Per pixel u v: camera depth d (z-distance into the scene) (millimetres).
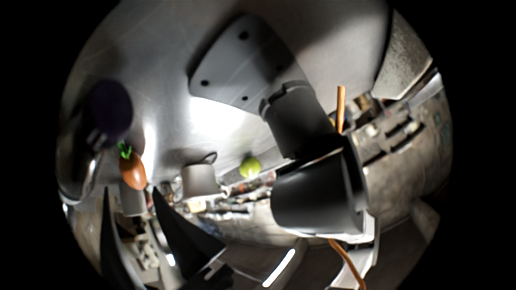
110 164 83
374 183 1442
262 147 315
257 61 62
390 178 1169
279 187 92
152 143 109
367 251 87
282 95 95
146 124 79
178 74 57
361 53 63
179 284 805
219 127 145
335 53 70
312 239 2252
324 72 98
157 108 72
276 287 1027
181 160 195
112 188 152
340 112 91
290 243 2663
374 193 1411
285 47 55
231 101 93
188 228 62
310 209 60
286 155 99
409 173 784
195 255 51
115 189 169
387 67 56
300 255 1862
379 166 1391
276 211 84
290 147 92
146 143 102
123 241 172
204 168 227
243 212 3669
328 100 169
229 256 2890
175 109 85
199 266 50
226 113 123
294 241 2588
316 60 79
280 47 54
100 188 108
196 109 98
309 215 60
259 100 105
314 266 1399
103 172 82
